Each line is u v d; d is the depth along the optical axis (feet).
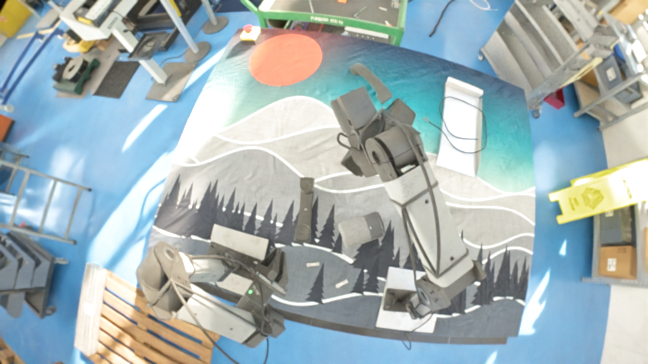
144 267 1.108
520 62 4.908
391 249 2.462
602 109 4.931
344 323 2.278
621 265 3.547
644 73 3.209
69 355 4.059
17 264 3.233
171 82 6.075
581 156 5.485
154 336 4.090
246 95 2.935
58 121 6.097
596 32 2.534
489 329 2.191
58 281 4.626
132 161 5.547
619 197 3.256
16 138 6.044
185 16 6.446
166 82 6.056
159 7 7.361
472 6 7.056
